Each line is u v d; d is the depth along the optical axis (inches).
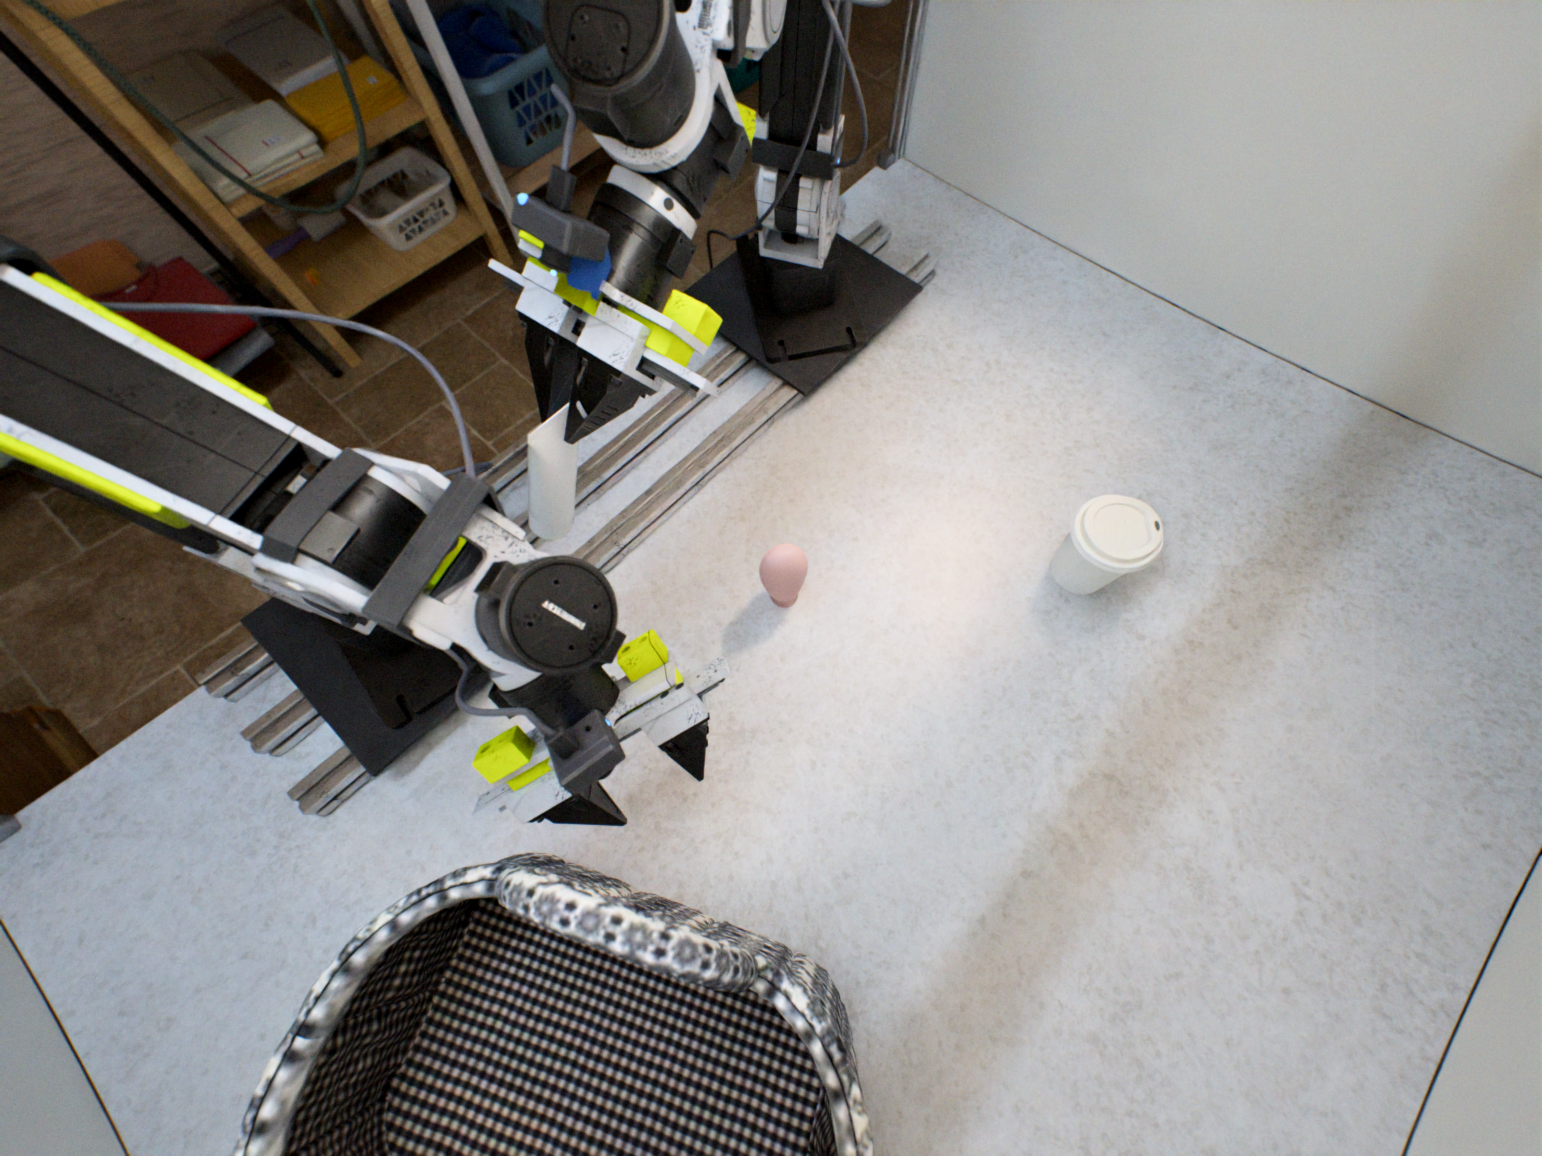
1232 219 29.62
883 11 96.26
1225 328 32.82
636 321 15.31
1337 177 26.59
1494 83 22.99
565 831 23.98
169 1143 20.93
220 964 22.65
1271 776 24.43
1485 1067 20.30
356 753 23.87
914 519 29.02
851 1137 15.23
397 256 70.94
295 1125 17.06
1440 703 25.45
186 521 13.32
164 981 22.53
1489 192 24.53
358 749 23.92
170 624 60.35
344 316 68.12
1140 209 31.75
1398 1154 20.39
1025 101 32.08
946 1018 21.53
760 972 16.79
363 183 70.01
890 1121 20.54
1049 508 29.11
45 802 24.89
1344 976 22.02
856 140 85.97
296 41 62.85
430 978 21.48
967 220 36.46
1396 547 28.03
